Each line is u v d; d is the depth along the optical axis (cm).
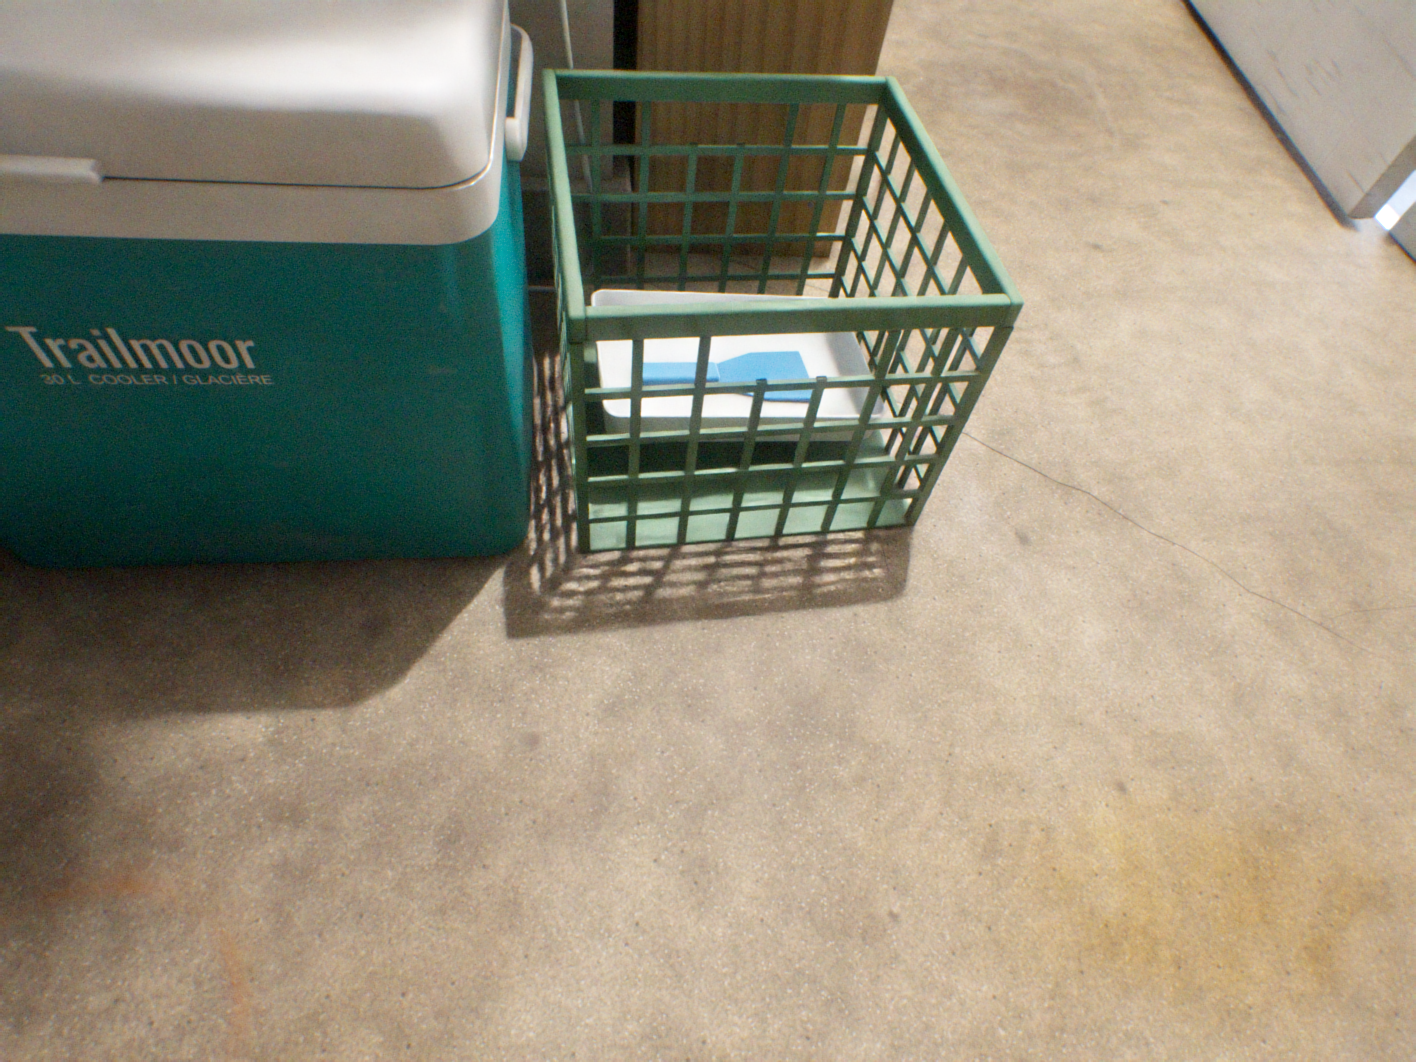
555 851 62.2
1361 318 112.7
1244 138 138.7
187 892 57.9
